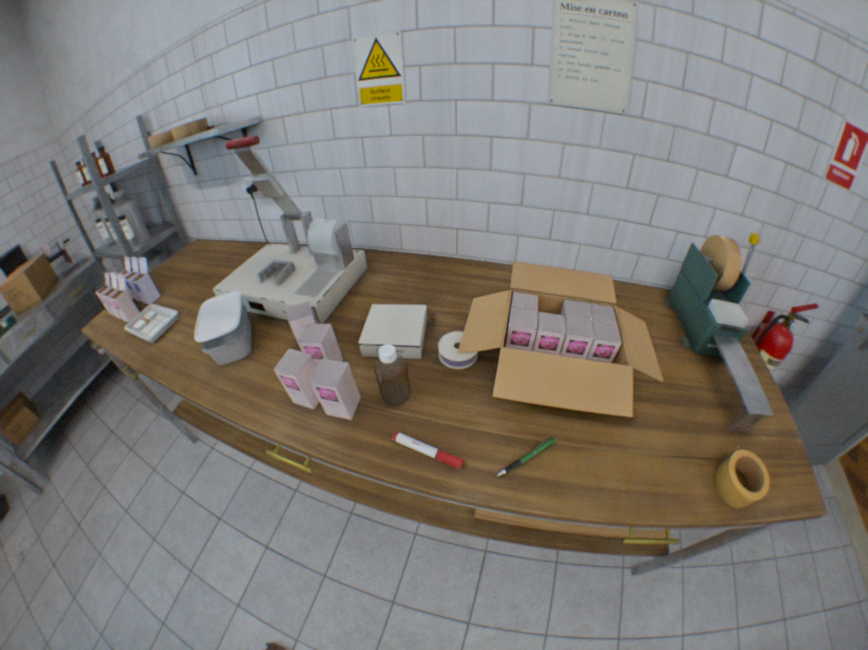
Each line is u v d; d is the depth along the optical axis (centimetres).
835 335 70.3
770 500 34.6
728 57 43.4
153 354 72.2
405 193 96.0
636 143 66.9
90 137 110.9
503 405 59.9
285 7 63.0
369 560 102.9
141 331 79.5
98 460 120.2
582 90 62.9
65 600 54.8
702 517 36.8
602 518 40.8
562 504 43.7
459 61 66.8
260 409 59.8
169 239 146.5
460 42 63.5
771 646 43.5
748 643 49.0
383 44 67.2
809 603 48.0
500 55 63.4
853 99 30.4
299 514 116.7
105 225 118.2
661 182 70.6
